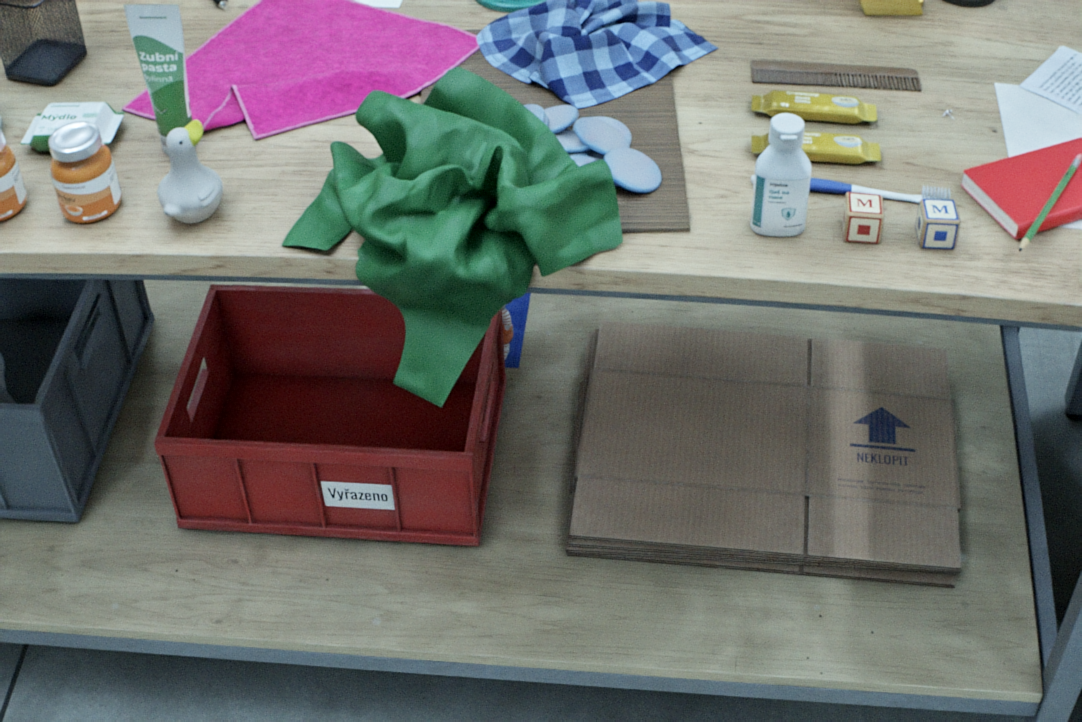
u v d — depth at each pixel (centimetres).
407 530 202.5
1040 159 145.2
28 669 221.3
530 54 157.9
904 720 212.1
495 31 160.7
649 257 139.7
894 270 138.1
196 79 159.4
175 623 197.8
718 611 196.6
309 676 219.3
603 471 206.6
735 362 218.3
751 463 206.8
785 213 138.6
